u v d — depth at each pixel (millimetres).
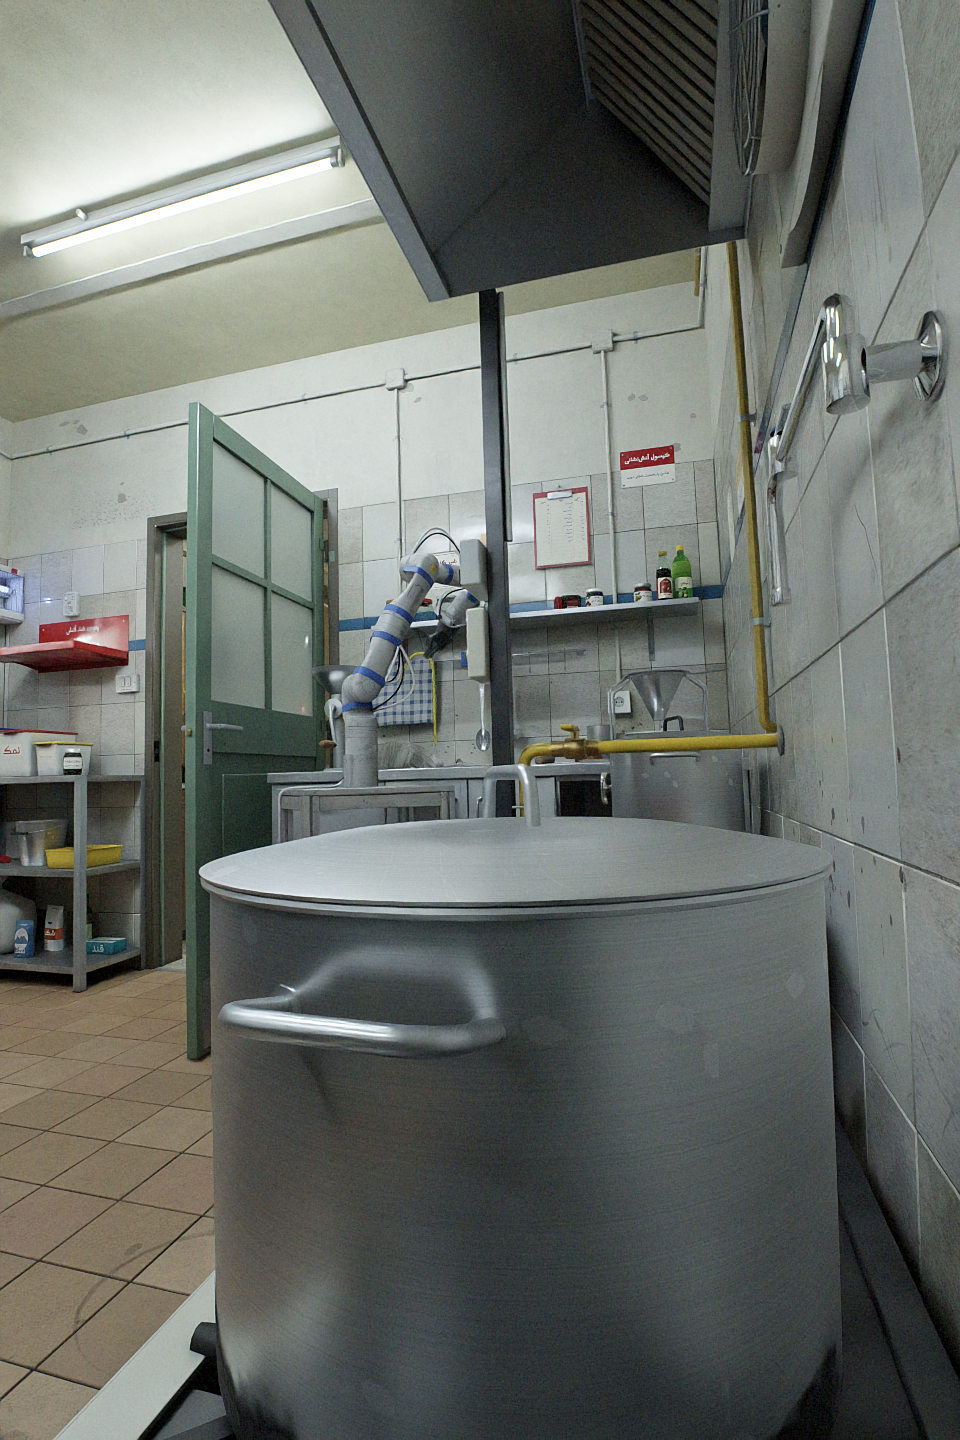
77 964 2947
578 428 2922
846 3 609
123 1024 2537
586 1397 279
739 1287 301
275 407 3325
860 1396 464
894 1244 608
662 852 355
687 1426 286
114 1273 1210
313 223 2472
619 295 2911
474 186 1585
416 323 3071
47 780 3055
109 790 3438
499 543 1568
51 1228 1339
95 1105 1878
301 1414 310
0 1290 1168
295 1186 318
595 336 2895
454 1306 285
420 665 2970
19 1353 1027
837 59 662
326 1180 308
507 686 1542
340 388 3211
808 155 754
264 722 2643
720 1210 299
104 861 3174
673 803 1601
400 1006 299
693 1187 295
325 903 311
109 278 2702
